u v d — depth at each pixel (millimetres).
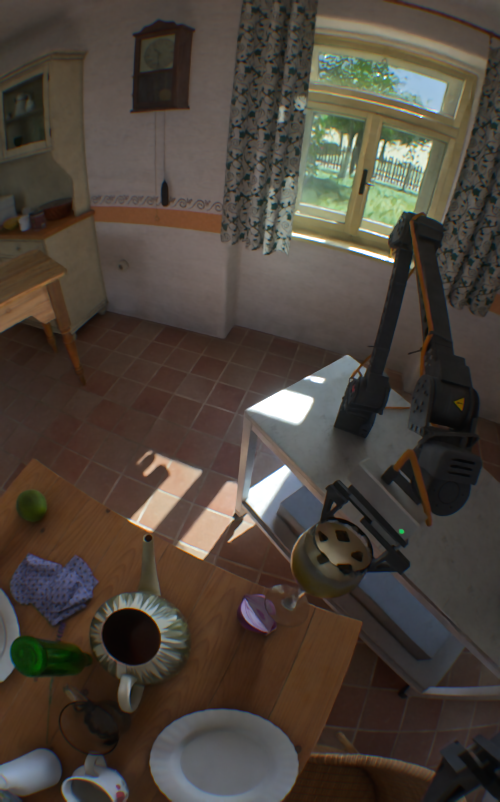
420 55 859
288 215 1515
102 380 1945
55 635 438
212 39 941
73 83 1115
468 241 1216
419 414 369
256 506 1261
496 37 479
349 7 674
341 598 1023
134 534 613
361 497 382
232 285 2124
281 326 2334
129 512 1398
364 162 1394
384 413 941
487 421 2002
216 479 1569
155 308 2311
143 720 359
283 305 2208
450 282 1383
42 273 1355
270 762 317
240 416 1852
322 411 925
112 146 1490
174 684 420
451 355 377
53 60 880
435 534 682
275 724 380
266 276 2092
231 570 1271
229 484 1557
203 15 830
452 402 347
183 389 1953
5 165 1656
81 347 2144
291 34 788
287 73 939
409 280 1784
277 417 896
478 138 921
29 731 277
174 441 1695
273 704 408
